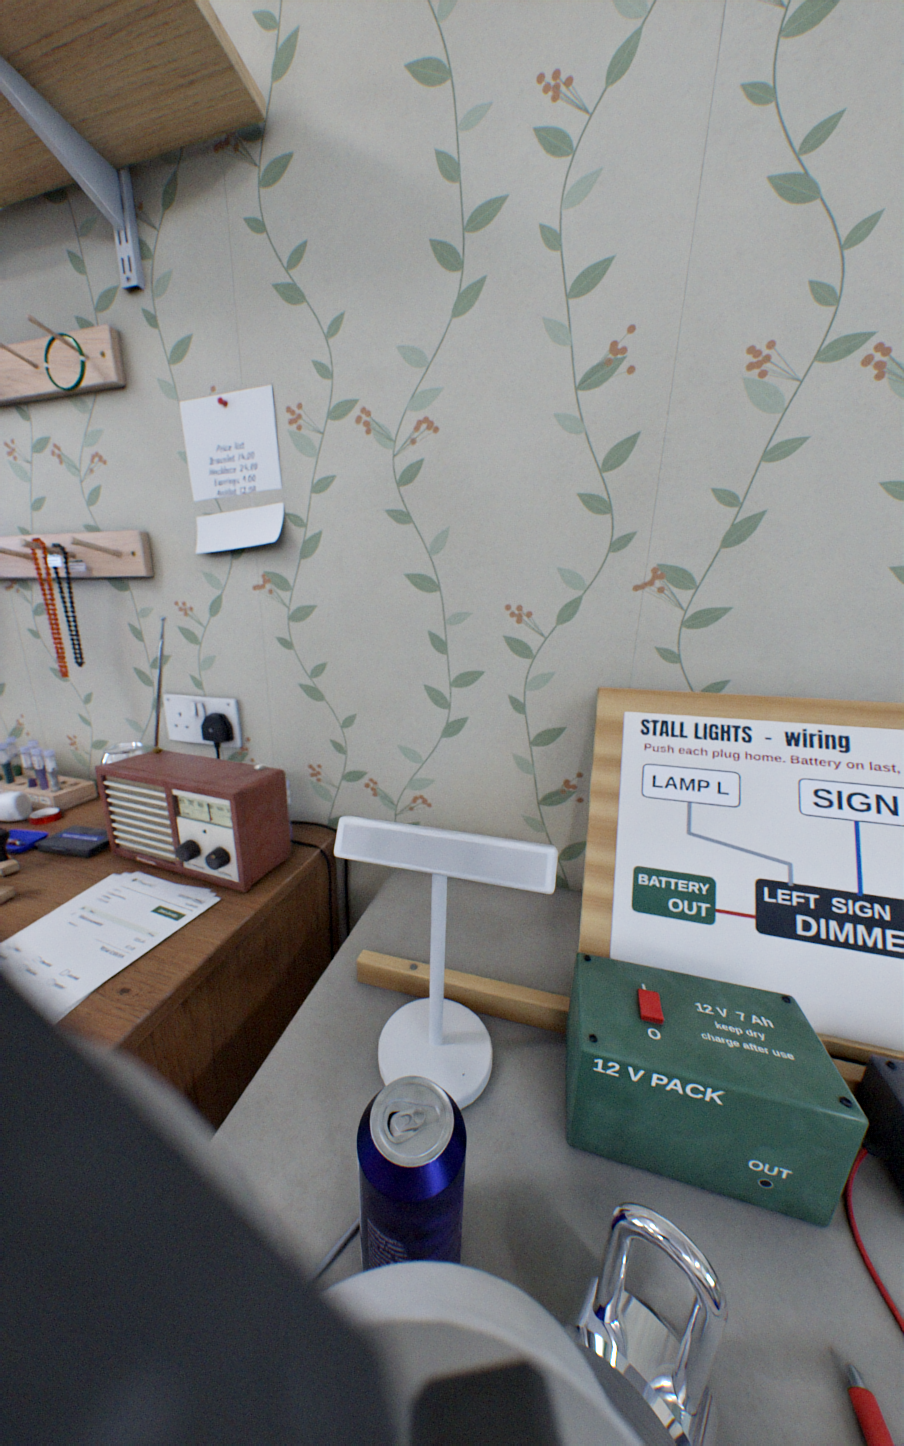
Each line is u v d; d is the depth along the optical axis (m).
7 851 0.635
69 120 0.497
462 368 0.514
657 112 0.416
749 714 0.474
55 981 0.418
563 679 0.572
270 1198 0.296
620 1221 0.197
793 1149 0.274
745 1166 0.287
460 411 0.526
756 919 0.428
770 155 0.403
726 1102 0.279
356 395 0.554
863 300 0.411
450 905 0.598
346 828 0.354
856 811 0.430
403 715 0.648
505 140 0.452
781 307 0.427
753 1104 0.274
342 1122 0.341
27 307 0.648
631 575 0.520
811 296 0.419
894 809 0.423
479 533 0.555
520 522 0.539
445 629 0.598
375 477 0.573
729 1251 0.275
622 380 0.476
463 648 0.598
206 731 0.718
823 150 0.394
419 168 0.477
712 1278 0.176
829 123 0.389
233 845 0.538
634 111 0.421
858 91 0.380
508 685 0.594
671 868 0.456
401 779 0.676
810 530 0.464
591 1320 0.217
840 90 0.382
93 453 0.680
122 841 0.619
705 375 0.455
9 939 0.470
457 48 0.444
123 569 0.698
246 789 0.533
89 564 0.714
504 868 0.319
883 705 0.447
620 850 0.471
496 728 0.613
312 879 0.673
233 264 0.554
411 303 0.512
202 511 0.654
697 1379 0.185
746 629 0.502
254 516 0.631
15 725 0.890
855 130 0.386
